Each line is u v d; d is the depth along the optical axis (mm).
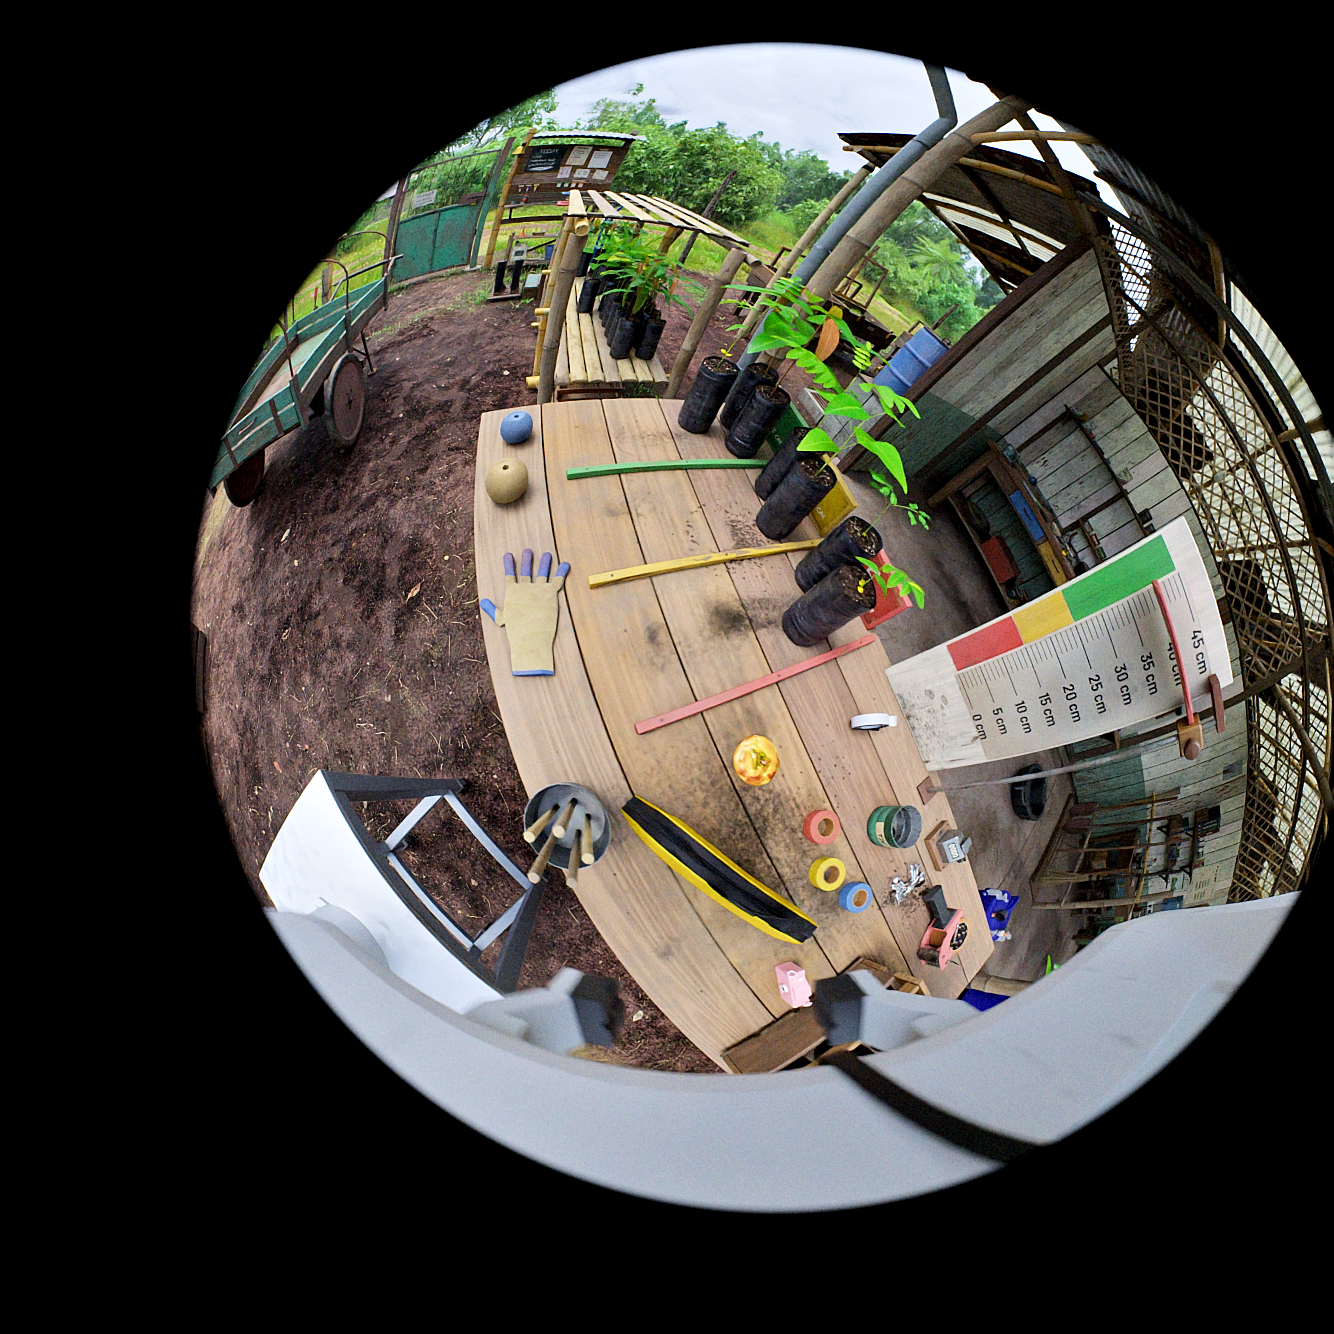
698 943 402
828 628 628
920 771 736
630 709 509
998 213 1022
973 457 2970
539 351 1286
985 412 2200
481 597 442
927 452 2601
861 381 2161
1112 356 1531
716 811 510
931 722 712
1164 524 1700
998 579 2755
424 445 1053
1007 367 1667
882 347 3495
